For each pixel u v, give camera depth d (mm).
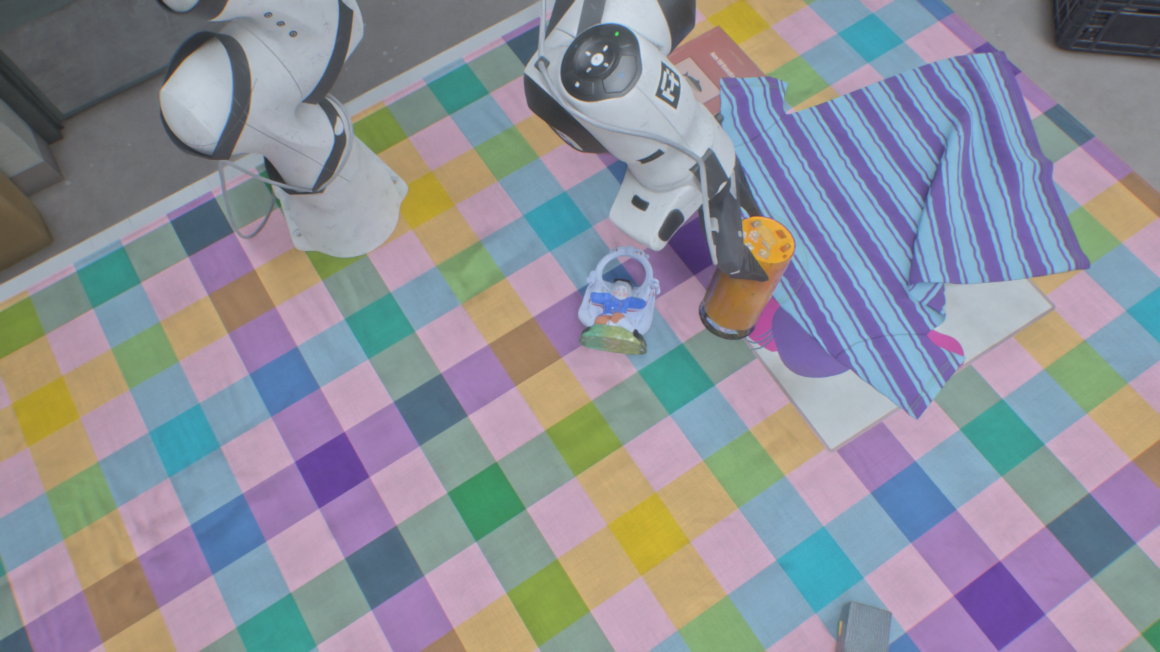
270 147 988
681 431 1114
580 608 1030
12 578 1078
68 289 1246
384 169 1214
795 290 1185
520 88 1356
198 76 899
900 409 1112
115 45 2412
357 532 1081
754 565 1041
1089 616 999
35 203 2407
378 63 2554
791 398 1124
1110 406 1100
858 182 1252
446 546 1068
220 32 929
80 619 1054
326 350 1186
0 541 1099
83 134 2499
